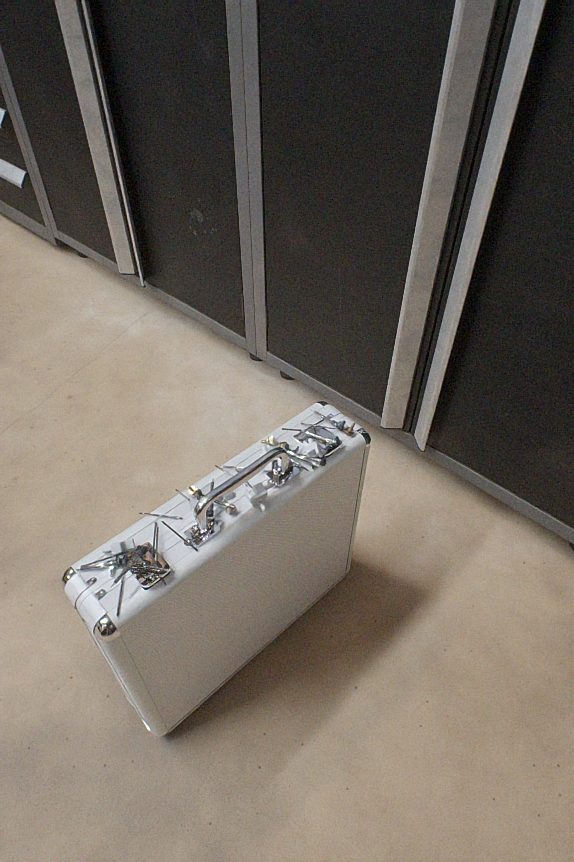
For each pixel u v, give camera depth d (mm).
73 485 1147
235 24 861
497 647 929
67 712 861
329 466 708
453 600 983
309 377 1230
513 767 813
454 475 1167
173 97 1037
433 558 1038
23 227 1843
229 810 778
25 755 822
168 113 1069
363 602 981
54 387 1339
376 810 778
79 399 1312
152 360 1405
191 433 1242
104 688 884
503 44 643
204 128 1028
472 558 1038
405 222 857
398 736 840
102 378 1360
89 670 902
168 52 984
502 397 917
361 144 833
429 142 763
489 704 870
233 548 648
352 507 835
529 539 1065
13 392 1327
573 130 644
